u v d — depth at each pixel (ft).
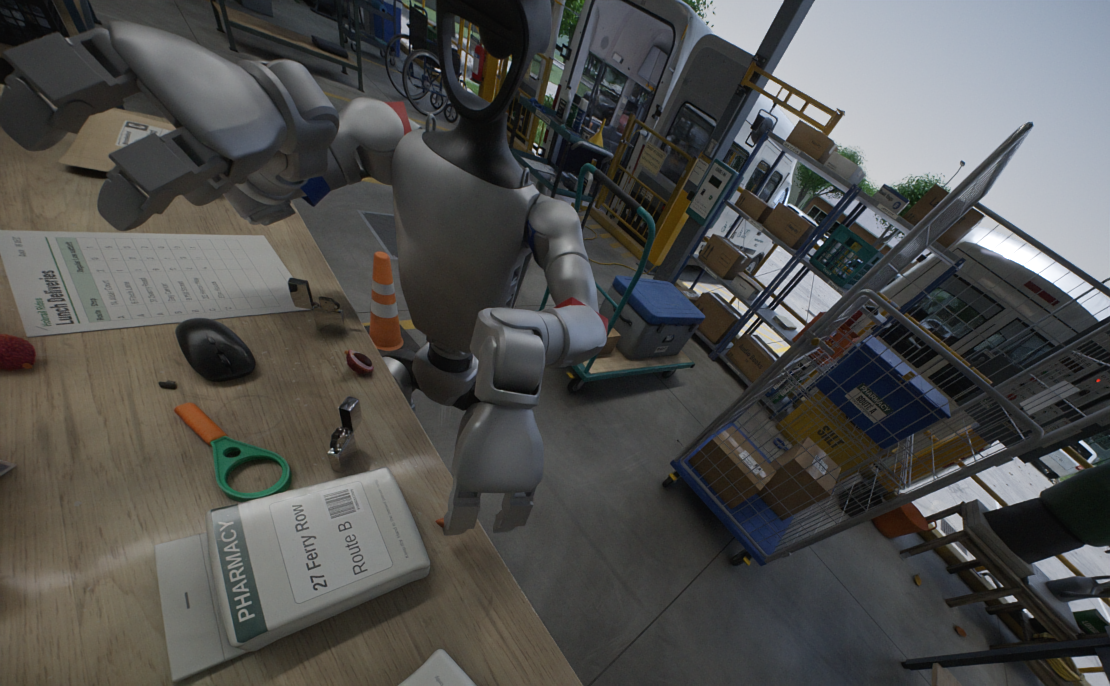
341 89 11.559
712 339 10.284
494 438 0.967
